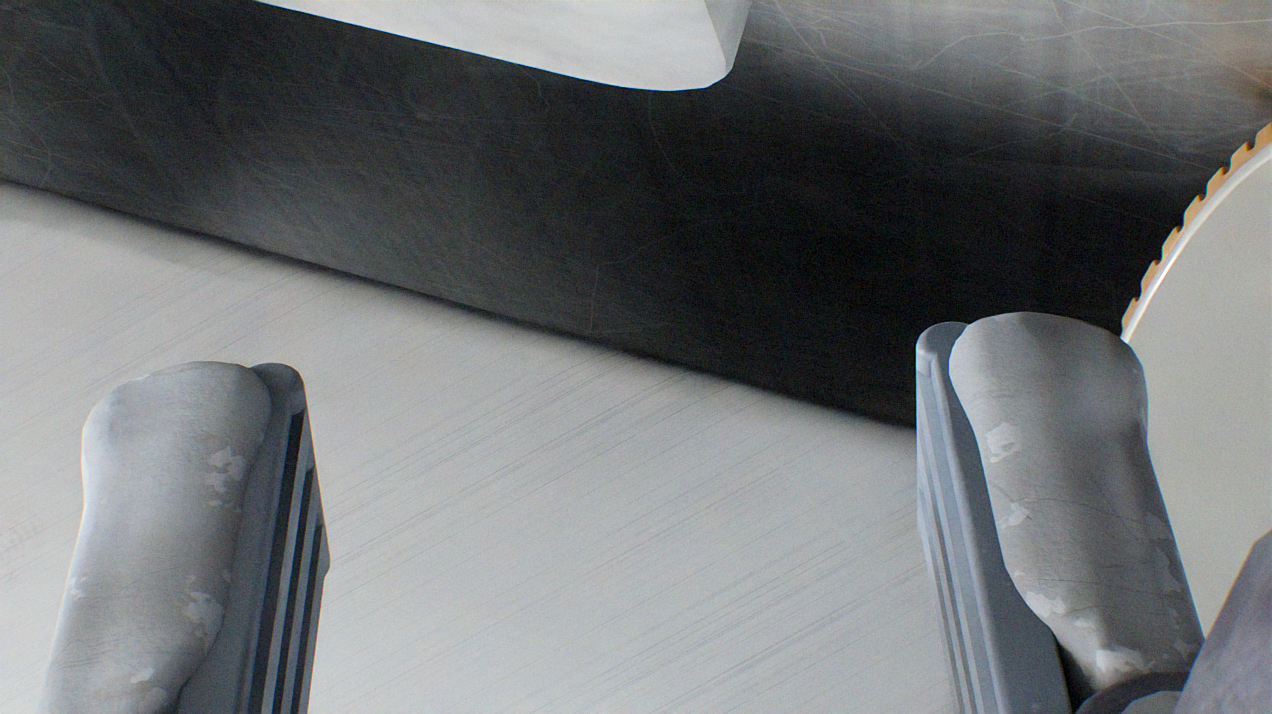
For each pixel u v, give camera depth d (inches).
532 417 15.28
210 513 6.96
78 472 15.45
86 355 15.58
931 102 13.13
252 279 15.59
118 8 15.55
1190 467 12.89
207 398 7.28
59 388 15.55
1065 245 14.68
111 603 6.76
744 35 13.00
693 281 17.75
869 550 14.97
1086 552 6.69
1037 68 12.27
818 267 16.55
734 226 16.23
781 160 14.72
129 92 17.28
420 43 14.57
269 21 14.96
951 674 7.12
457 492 15.23
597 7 11.70
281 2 12.91
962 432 7.11
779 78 13.45
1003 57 12.27
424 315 15.48
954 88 12.85
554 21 12.04
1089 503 6.84
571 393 15.29
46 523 15.40
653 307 18.75
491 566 15.13
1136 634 6.49
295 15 14.72
